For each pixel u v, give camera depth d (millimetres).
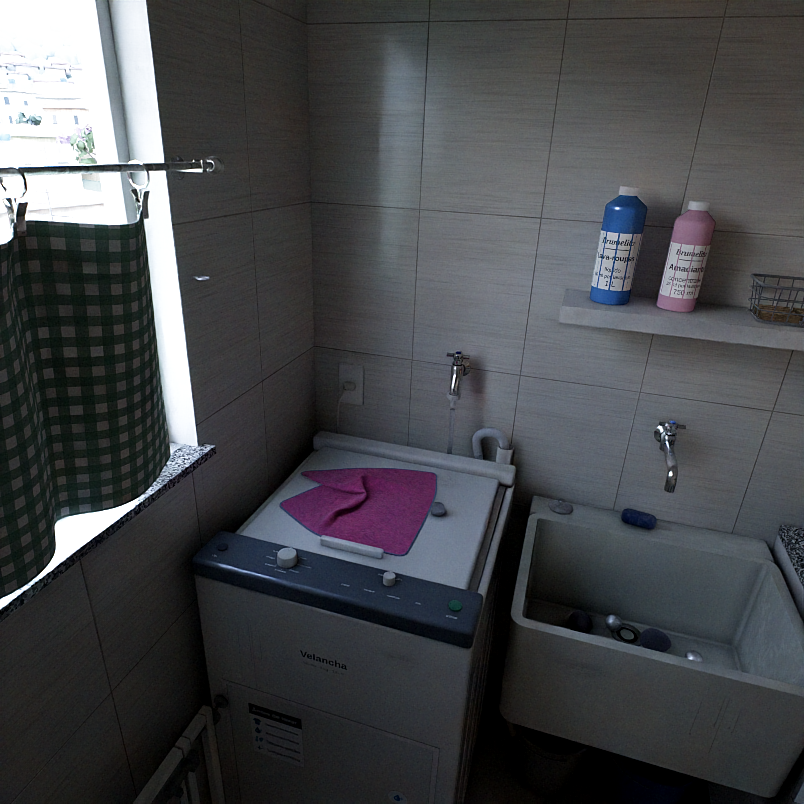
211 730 1262
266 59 1224
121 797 1145
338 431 1778
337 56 1368
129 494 963
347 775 1278
